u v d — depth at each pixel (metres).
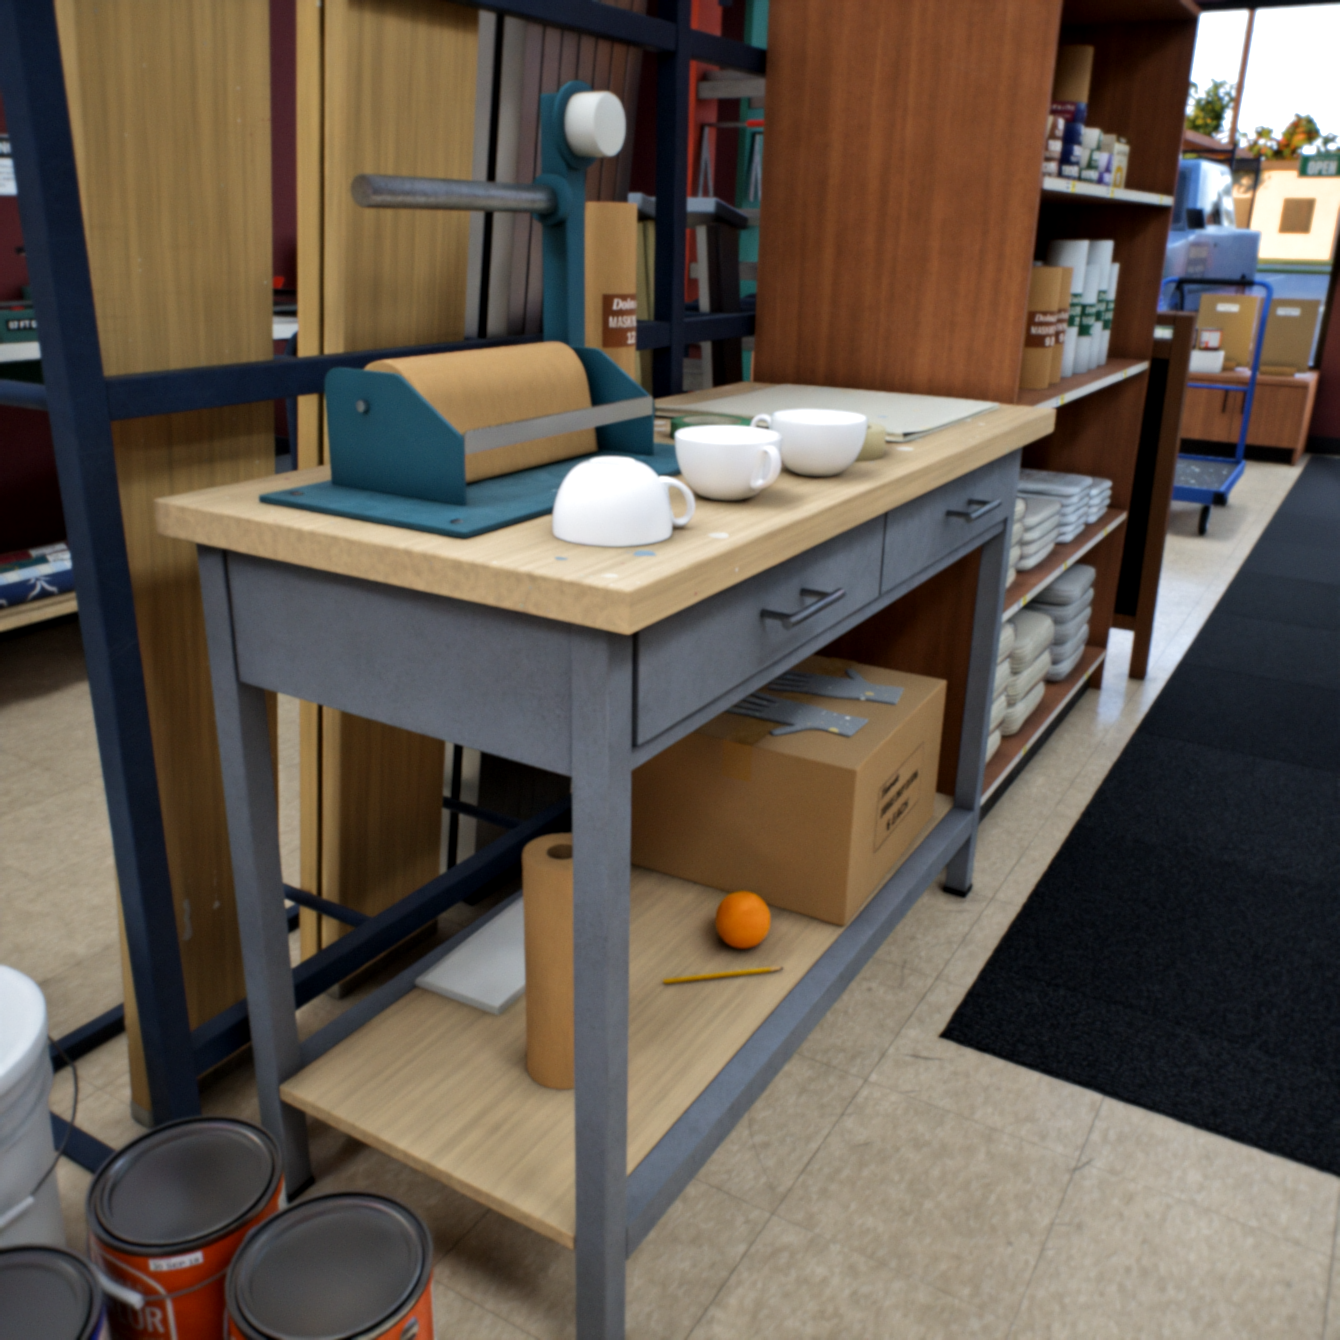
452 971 1.690
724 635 1.204
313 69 1.448
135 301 1.281
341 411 1.253
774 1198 1.565
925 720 2.042
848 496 1.322
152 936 1.359
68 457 1.183
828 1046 1.858
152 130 1.242
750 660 1.267
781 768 1.817
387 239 1.560
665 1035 1.587
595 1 1.721
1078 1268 1.468
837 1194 1.573
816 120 2.121
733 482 1.252
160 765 1.493
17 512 3.526
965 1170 1.618
